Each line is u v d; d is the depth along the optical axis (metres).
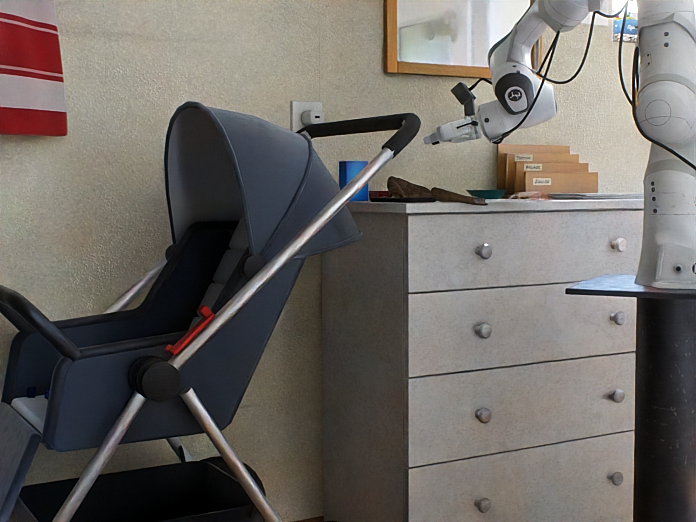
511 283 2.266
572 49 2.836
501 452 2.290
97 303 2.212
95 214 2.198
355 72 2.496
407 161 2.588
